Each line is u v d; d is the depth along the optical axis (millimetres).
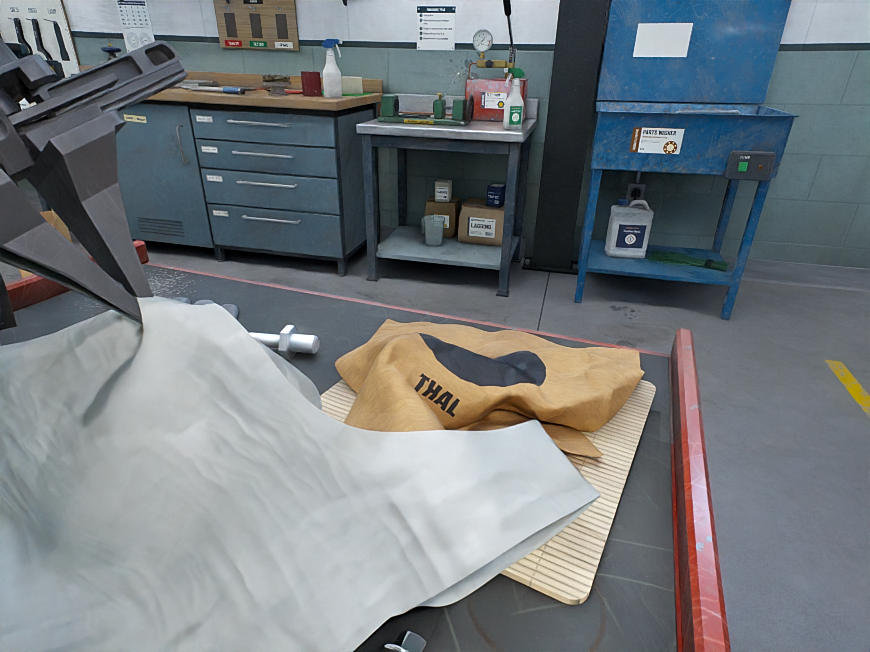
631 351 499
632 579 293
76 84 229
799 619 1224
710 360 2242
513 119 2493
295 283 2900
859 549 1402
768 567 1342
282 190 2845
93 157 210
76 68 3521
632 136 2338
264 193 2878
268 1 3053
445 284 2928
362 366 416
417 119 2651
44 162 216
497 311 2631
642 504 341
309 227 2898
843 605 1260
